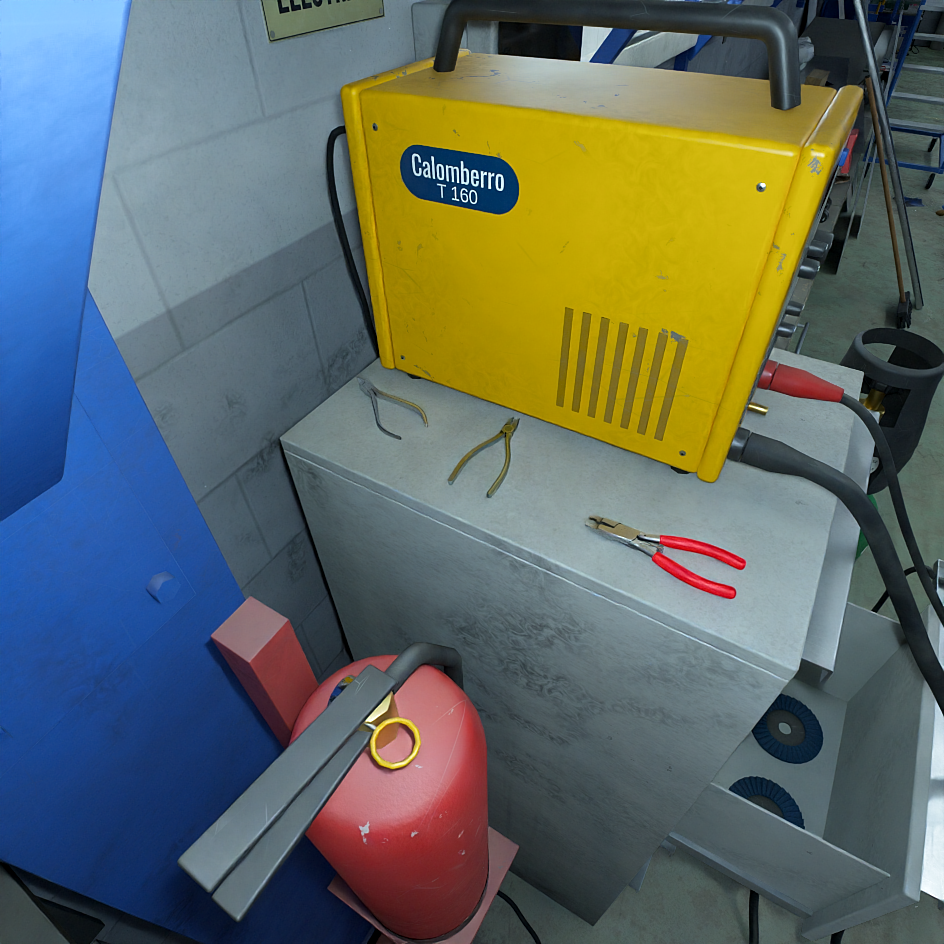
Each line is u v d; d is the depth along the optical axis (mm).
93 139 125
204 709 568
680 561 551
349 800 377
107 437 383
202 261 664
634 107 467
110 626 426
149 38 530
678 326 517
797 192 404
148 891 589
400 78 568
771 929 1372
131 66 526
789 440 666
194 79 580
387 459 662
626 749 715
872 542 572
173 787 568
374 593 827
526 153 493
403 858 383
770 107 462
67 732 436
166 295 641
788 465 568
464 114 500
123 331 613
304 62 683
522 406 678
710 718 578
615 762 754
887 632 930
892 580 583
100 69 110
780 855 775
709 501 603
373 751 351
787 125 425
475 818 434
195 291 671
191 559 486
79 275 170
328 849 388
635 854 927
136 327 624
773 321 470
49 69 101
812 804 955
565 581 565
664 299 508
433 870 425
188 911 668
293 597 1056
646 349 548
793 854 755
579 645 623
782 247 431
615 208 482
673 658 549
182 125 588
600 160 465
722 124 428
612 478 631
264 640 415
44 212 134
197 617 516
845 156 474
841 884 738
